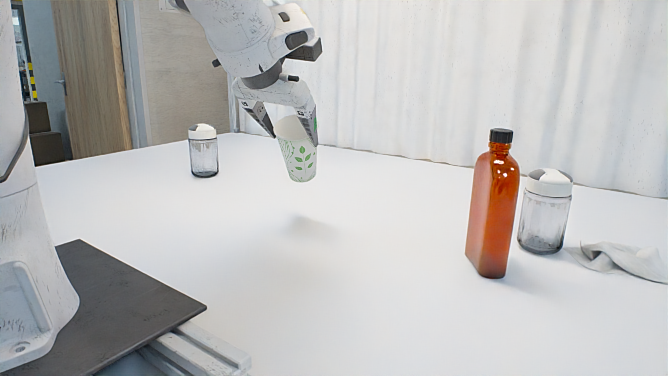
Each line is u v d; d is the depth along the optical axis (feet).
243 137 5.463
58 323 1.299
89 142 8.540
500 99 3.817
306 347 1.492
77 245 1.910
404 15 4.142
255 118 2.287
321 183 3.484
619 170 3.416
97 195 3.091
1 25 1.020
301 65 4.988
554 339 1.542
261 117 2.284
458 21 3.877
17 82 1.165
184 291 1.836
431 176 3.750
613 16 3.178
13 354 1.141
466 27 3.818
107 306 1.444
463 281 1.960
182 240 2.353
